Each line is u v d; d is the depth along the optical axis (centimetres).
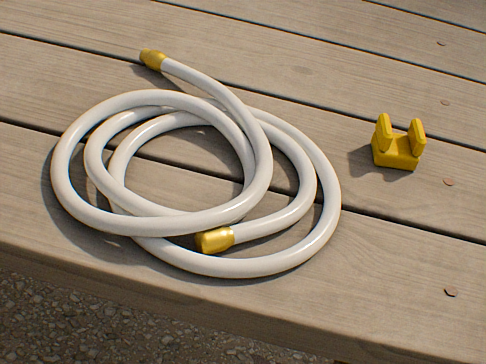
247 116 67.6
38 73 72.8
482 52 92.9
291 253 57.3
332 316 55.0
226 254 58.2
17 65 73.3
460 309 57.5
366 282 58.3
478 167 72.8
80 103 70.0
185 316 56.2
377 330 54.6
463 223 65.7
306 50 84.8
